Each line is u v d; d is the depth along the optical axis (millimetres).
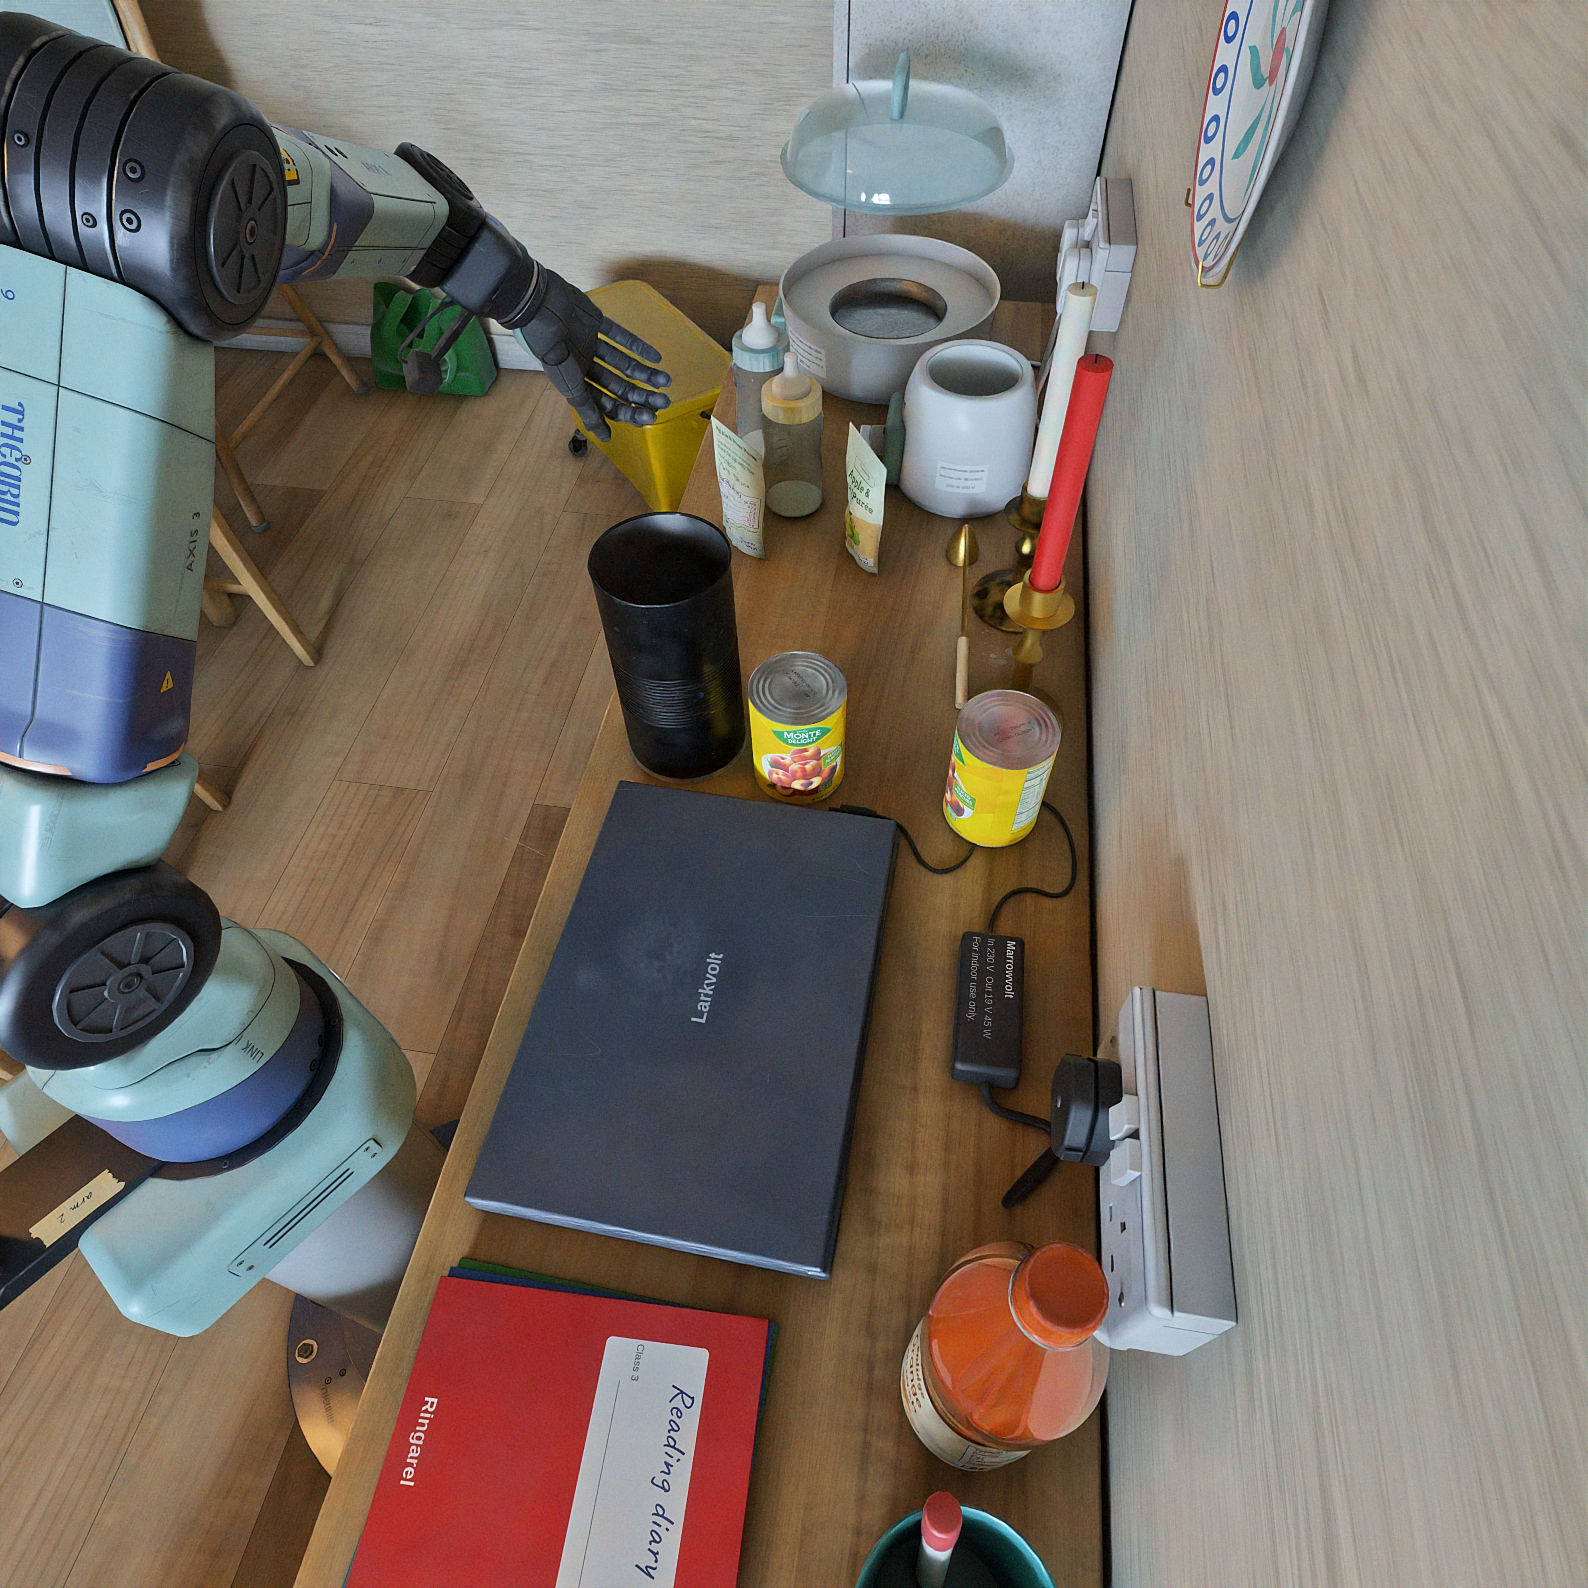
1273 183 532
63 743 481
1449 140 338
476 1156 663
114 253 409
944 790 837
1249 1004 430
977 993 697
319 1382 1244
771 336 1002
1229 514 542
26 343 422
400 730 1937
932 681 910
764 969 711
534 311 832
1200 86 742
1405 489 341
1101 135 1245
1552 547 256
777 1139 640
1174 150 812
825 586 988
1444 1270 267
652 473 2065
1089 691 917
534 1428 561
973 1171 653
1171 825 586
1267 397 501
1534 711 256
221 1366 1297
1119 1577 519
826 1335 597
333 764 1889
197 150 397
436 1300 601
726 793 838
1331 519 402
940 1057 699
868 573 998
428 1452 555
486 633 2092
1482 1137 257
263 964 647
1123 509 853
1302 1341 344
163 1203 657
